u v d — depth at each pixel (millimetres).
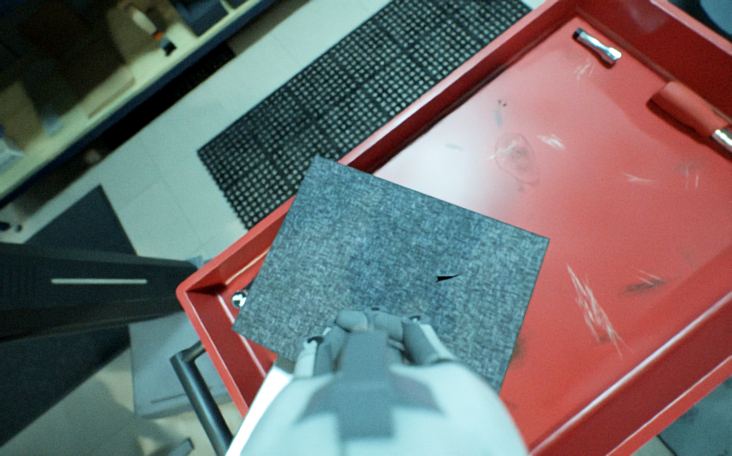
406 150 400
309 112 1356
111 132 1509
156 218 1375
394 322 159
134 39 1357
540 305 337
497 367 213
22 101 1381
